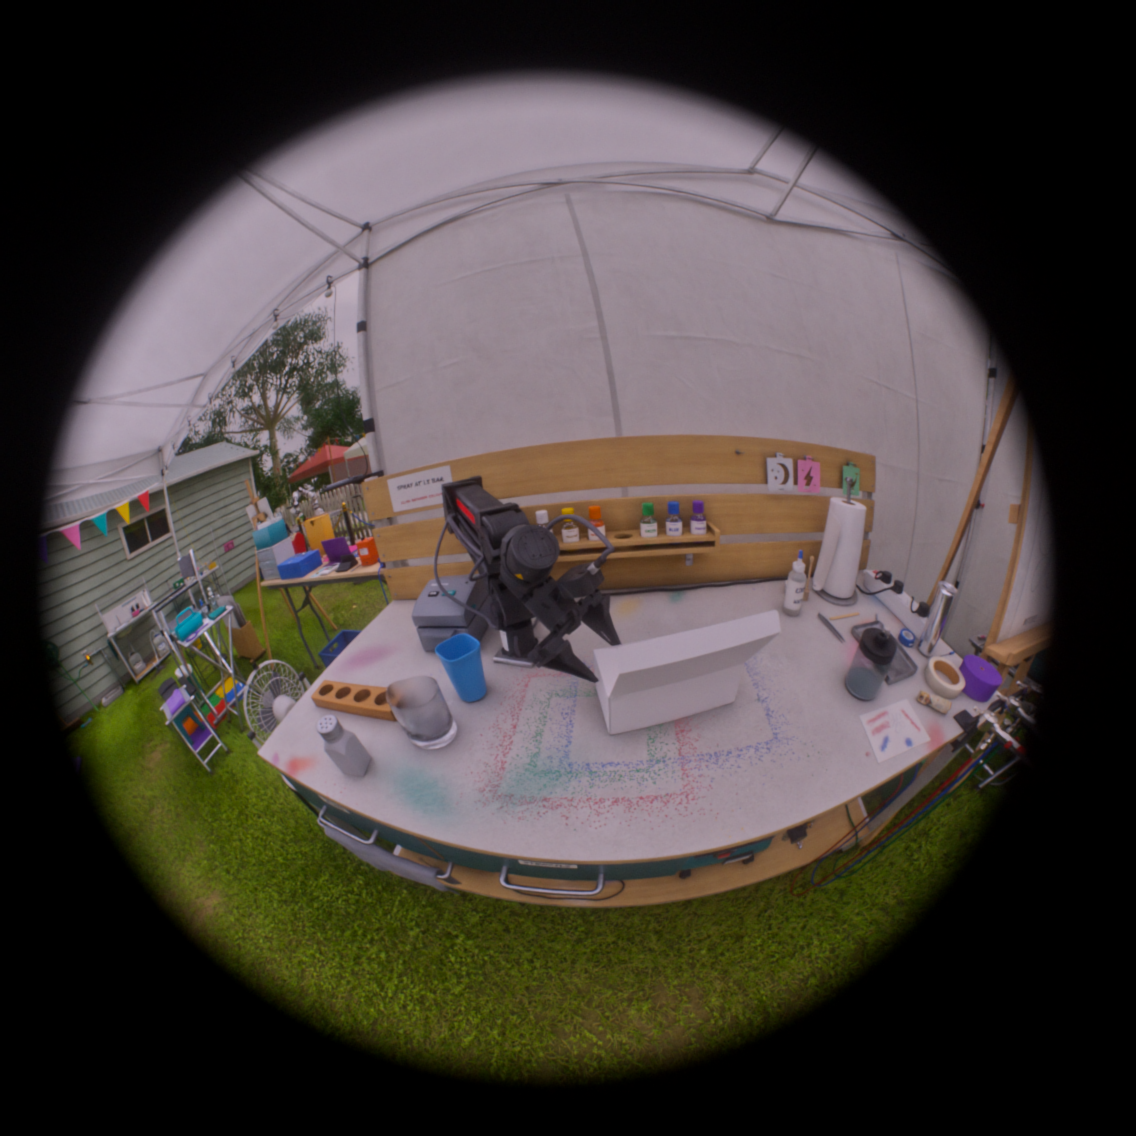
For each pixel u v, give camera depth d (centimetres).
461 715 50.1
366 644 73.3
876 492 72.8
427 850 34.7
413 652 68.5
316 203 27.1
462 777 38.5
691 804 29.7
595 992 28.0
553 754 41.3
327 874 58.3
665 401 80.4
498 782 37.6
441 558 111.1
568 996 27.5
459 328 77.9
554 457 72.0
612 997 25.7
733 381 73.3
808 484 62.8
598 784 35.6
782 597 65.8
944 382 36.4
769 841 44.6
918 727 19.8
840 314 47.0
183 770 74.1
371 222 51.0
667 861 25.9
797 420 72.8
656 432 84.7
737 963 25.2
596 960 38.8
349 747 36.7
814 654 46.1
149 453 98.7
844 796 20.0
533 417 88.2
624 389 80.9
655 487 91.3
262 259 41.5
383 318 76.6
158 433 95.7
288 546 157.8
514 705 51.2
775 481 63.6
